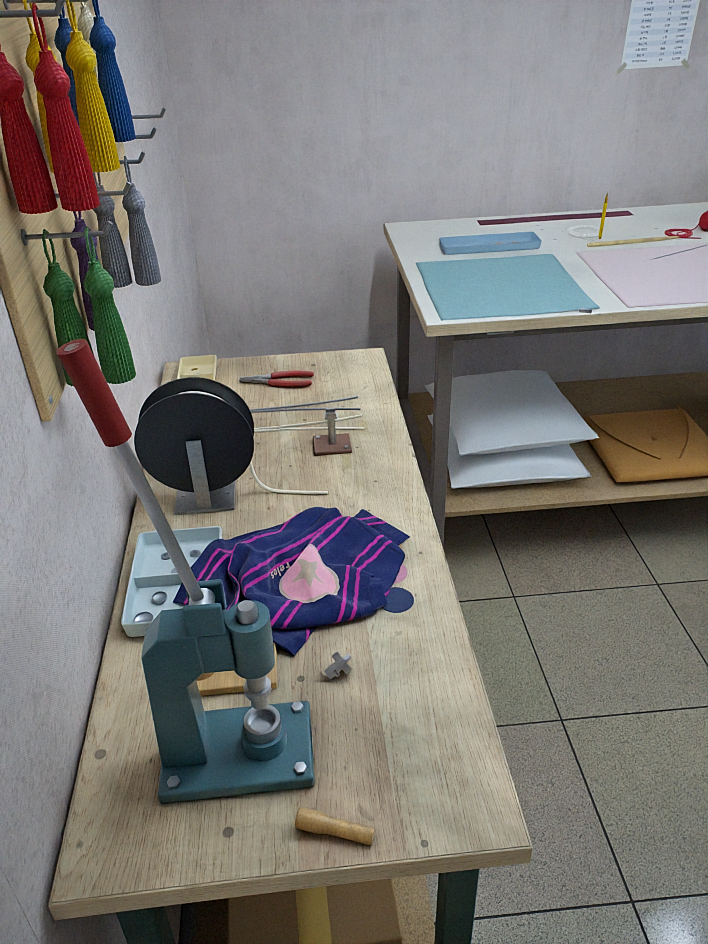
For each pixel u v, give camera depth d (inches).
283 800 34.85
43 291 36.57
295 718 37.53
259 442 58.89
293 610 43.03
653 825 69.11
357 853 32.82
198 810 34.59
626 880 65.32
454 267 87.10
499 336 78.61
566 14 93.94
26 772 31.27
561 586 93.56
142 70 73.87
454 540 100.95
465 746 36.85
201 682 39.76
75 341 24.83
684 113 101.71
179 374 66.46
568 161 103.57
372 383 65.96
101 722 38.53
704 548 98.54
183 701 33.11
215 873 32.32
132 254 47.56
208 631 31.00
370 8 91.50
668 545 99.16
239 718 37.62
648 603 90.96
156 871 32.47
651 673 82.65
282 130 97.88
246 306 110.39
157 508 28.20
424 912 55.19
